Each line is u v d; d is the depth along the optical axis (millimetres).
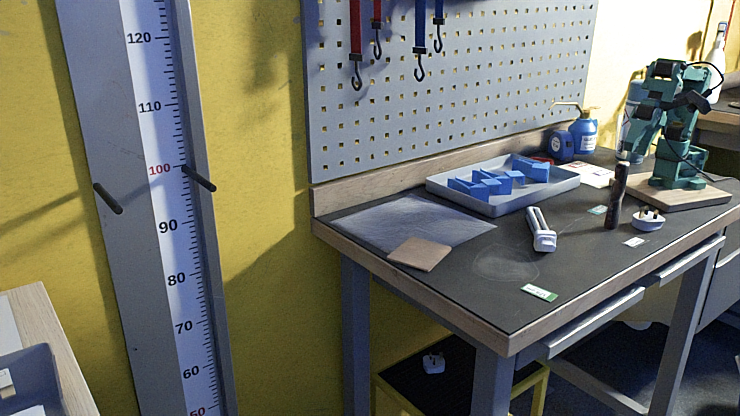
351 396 1249
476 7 1180
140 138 840
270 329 1125
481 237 1004
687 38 1845
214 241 949
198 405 1063
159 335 965
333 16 973
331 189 1087
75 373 617
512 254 943
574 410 1769
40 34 728
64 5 727
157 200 887
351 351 1198
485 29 1218
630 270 909
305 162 1051
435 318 1008
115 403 962
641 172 1332
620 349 2057
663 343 2090
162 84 835
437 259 916
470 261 920
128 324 922
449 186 1186
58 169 791
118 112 810
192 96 847
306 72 978
